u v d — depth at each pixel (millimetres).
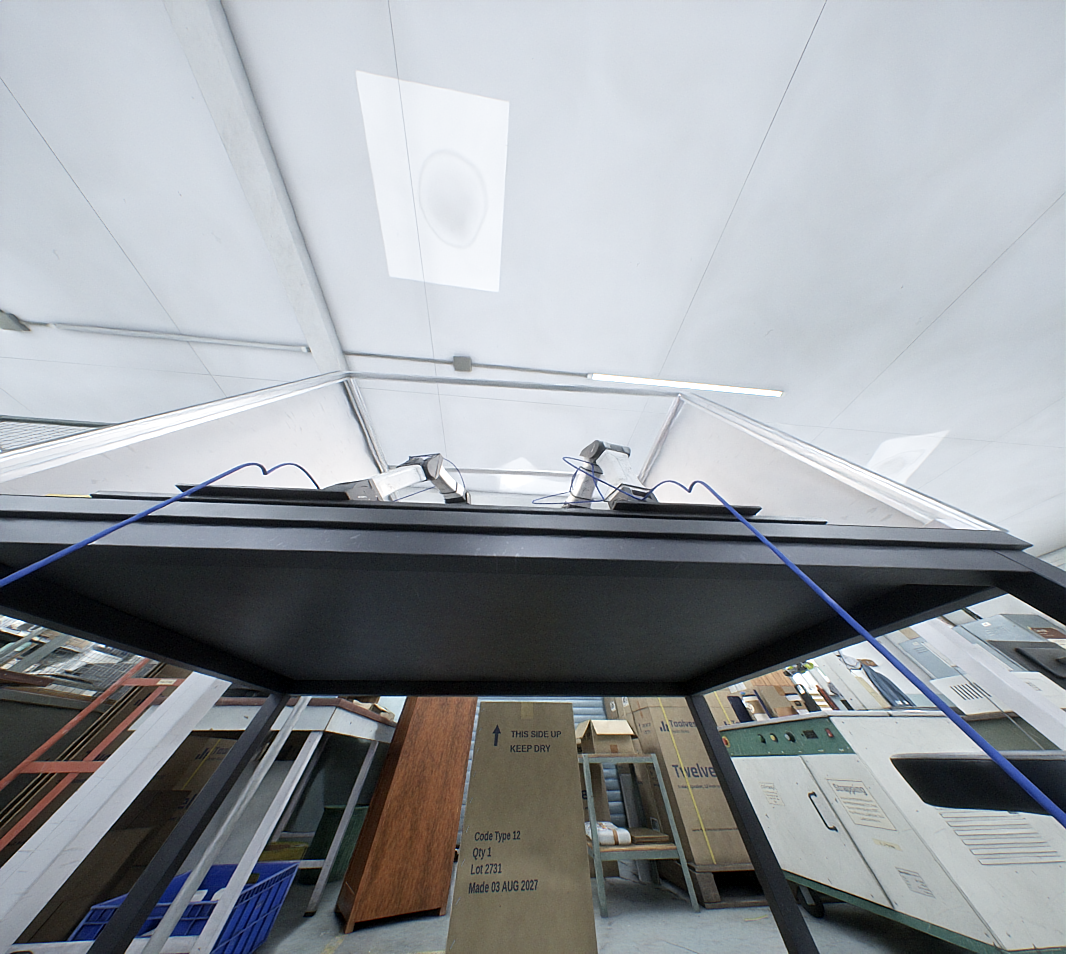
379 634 556
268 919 1128
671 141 963
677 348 1447
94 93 887
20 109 908
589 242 1149
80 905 1151
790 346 1443
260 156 938
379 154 979
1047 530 2629
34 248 1151
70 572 370
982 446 1915
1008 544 337
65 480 439
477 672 796
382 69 859
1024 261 1202
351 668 753
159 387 1579
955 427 1803
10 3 781
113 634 455
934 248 1170
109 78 868
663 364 1505
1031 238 1149
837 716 1247
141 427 487
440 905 1329
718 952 1044
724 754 759
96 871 1185
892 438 1862
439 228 1116
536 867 771
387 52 839
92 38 820
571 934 692
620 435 1831
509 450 1913
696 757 1858
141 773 797
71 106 904
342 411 1078
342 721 1359
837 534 332
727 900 1386
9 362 1476
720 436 921
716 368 1522
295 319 1341
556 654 668
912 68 864
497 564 289
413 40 825
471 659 695
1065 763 376
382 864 1347
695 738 1947
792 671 1669
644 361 1493
